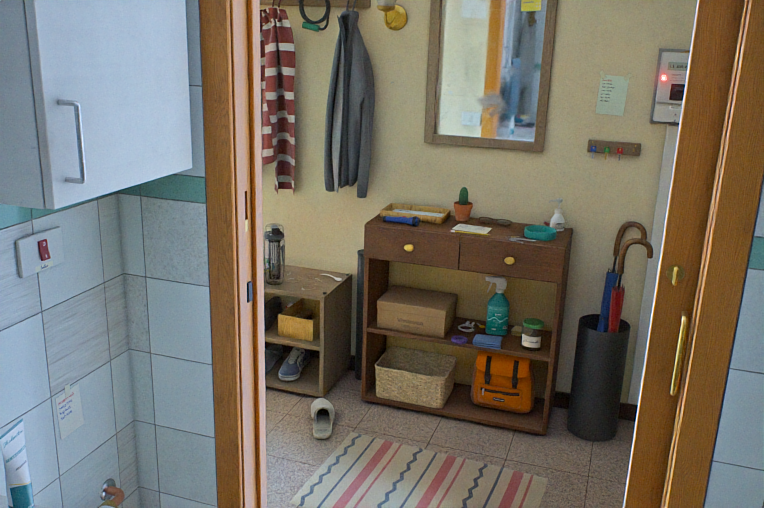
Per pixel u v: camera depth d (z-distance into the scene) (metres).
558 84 2.968
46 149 1.219
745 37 1.267
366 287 3.141
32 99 1.200
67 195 1.272
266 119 3.275
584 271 3.134
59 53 1.214
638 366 3.138
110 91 1.343
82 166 1.244
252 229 1.789
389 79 3.182
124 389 1.892
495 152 3.120
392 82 3.165
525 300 3.228
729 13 1.310
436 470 2.820
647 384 1.535
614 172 2.989
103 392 1.814
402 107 3.197
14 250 1.492
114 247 1.785
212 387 1.837
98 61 1.303
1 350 1.491
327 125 3.180
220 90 1.609
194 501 1.957
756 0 1.247
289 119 3.280
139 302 1.839
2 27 1.180
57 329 1.635
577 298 3.175
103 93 1.326
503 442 3.034
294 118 3.269
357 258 3.457
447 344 3.096
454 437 3.058
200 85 1.627
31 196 1.253
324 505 2.596
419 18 3.073
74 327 1.686
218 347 1.794
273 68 3.204
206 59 1.600
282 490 2.678
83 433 1.761
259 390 1.913
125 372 1.887
